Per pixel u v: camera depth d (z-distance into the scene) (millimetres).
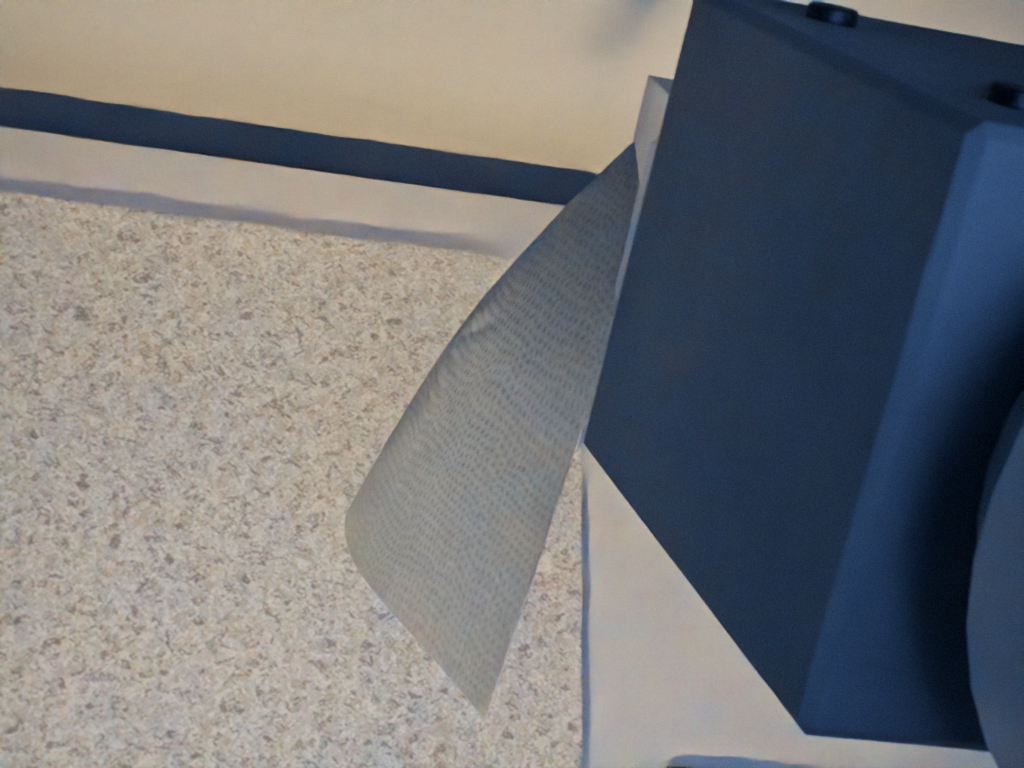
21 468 638
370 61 690
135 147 699
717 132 244
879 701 206
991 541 181
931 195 193
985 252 192
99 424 650
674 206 254
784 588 212
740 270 233
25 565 625
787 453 215
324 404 671
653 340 255
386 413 675
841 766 662
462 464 418
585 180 754
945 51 242
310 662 632
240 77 699
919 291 193
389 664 638
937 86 207
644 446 254
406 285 697
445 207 717
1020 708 178
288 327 680
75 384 654
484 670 398
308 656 633
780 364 220
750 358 227
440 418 434
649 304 258
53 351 657
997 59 246
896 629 204
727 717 660
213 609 632
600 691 653
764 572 217
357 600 644
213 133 730
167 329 669
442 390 440
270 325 679
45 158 689
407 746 628
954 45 251
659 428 250
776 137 228
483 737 635
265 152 740
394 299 694
